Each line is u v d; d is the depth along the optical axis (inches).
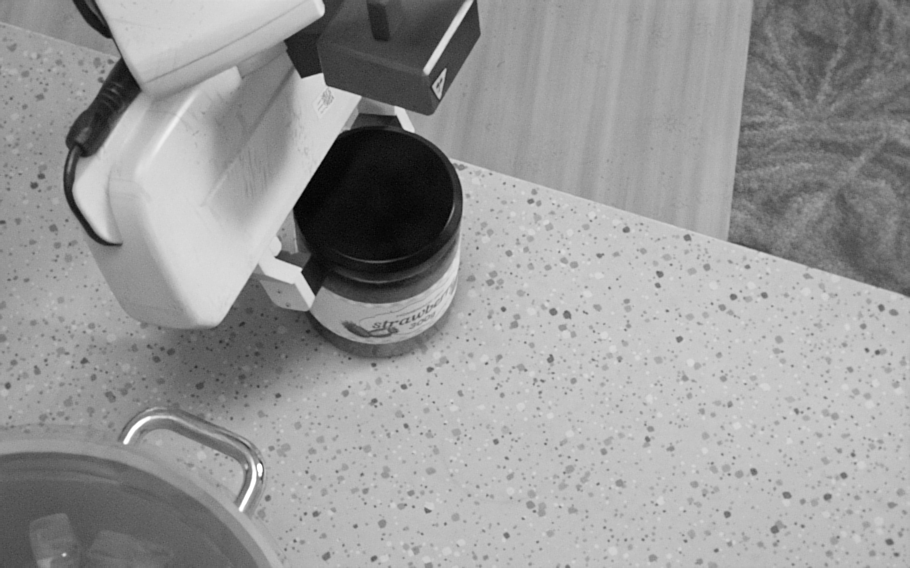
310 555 32.17
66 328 33.83
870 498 32.88
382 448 33.03
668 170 43.48
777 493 32.88
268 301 34.17
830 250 75.91
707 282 34.57
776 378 33.80
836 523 32.67
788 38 80.15
